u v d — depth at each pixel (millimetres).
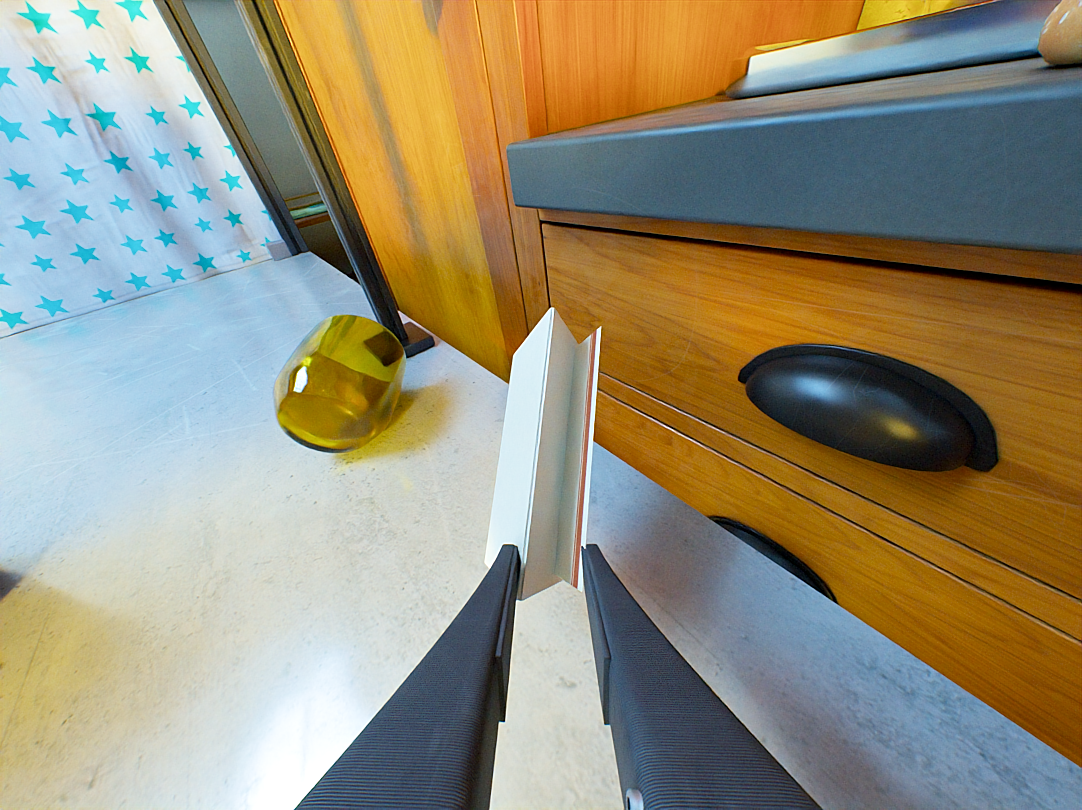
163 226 739
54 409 401
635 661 61
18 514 270
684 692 55
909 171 112
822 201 131
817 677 132
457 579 181
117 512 256
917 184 112
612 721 61
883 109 110
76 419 374
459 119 306
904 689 126
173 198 740
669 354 252
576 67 268
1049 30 105
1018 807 104
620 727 54
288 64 245
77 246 686
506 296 388
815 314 172
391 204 535
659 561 173
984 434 144
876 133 113
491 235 354
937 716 120
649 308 247
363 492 236
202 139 728
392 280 722
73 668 175
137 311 674
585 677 142
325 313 513
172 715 153
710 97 365
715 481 278
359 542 206
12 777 144
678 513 191
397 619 170
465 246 421
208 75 669
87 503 268
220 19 1145
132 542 232
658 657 62
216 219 784
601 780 120
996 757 111
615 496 205
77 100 619
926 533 181
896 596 209
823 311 169
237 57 1200
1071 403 125
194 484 267
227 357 442
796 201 137
